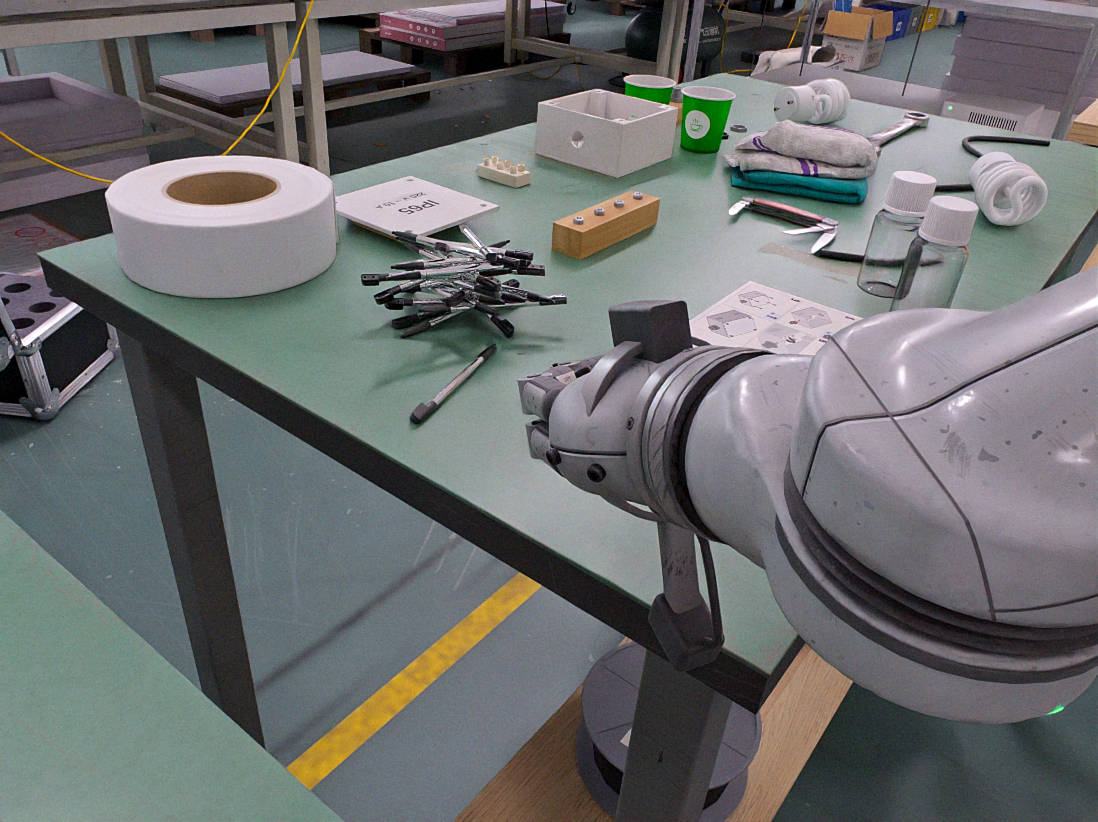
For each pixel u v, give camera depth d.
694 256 0.713
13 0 1.972
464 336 0.568
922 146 1.069
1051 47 4.005
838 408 0.165
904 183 0.622
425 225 0.689
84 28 2.127
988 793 1.182
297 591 1.416
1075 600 0.145
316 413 0.479
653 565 0.392
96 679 0.320
